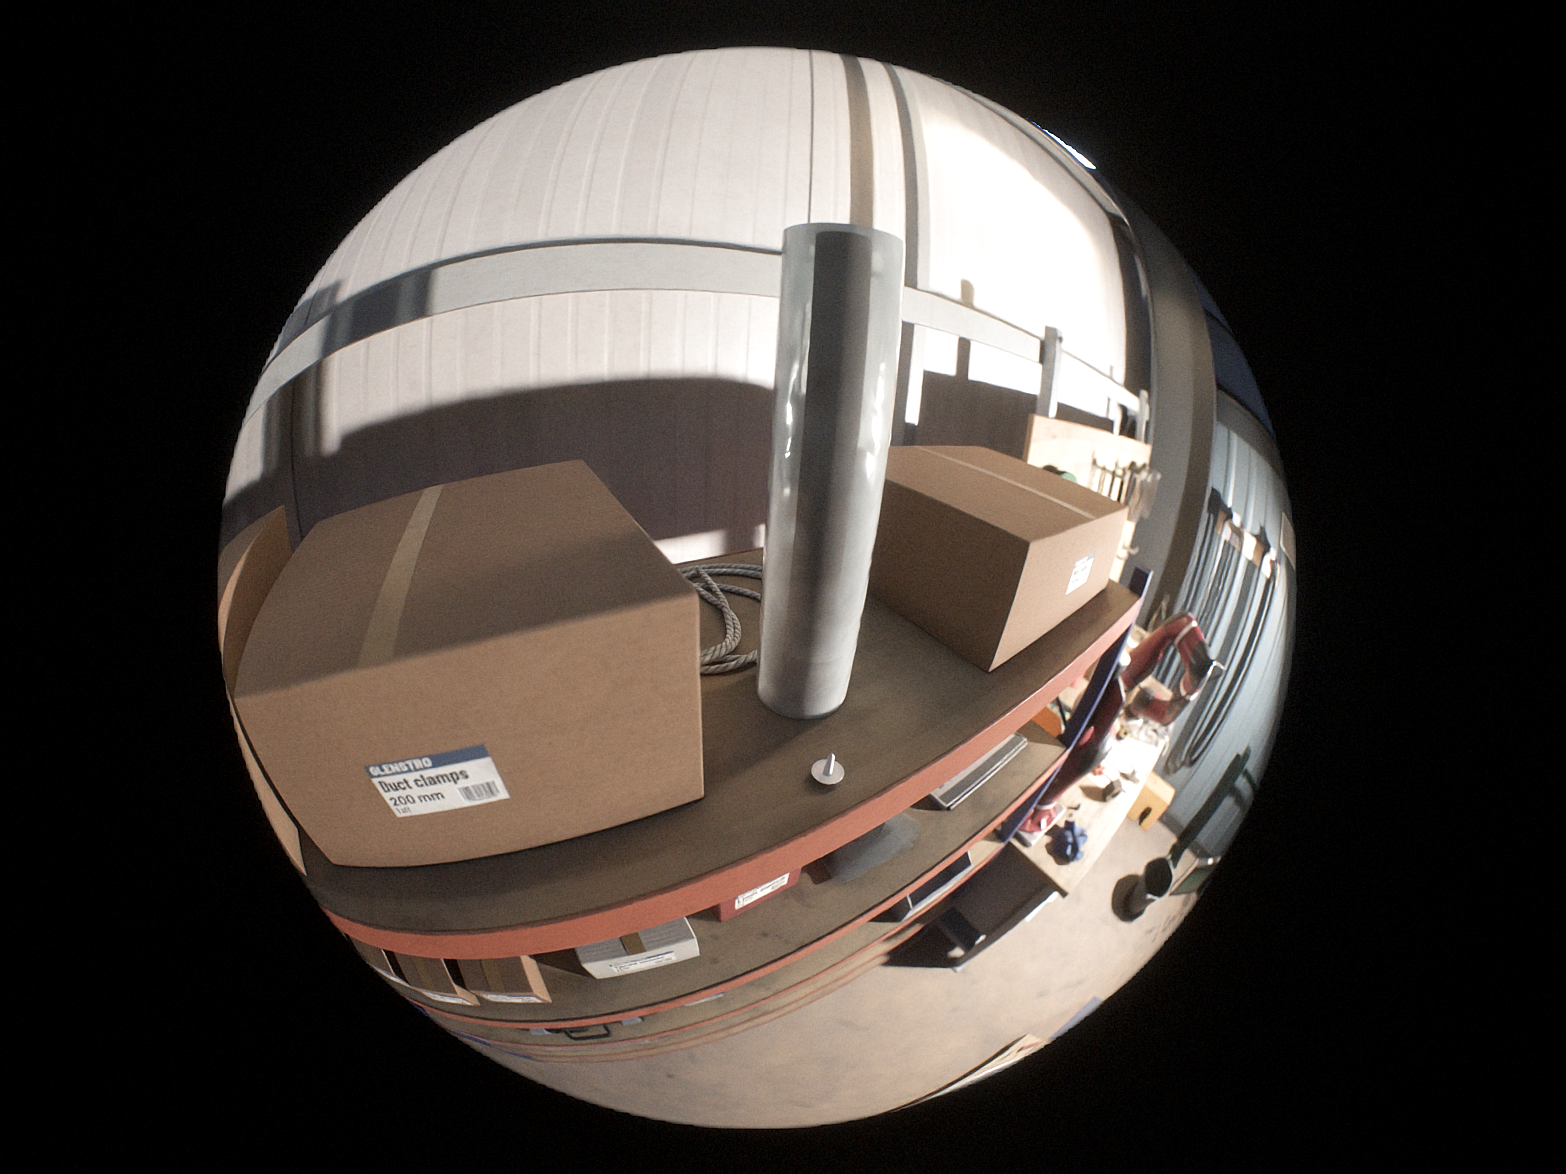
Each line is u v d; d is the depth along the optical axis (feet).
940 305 2.347
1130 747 4.505
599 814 0.952
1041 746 2.908
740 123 1.724
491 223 1.499
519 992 1.121
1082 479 3.855
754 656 1.578
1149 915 3.716
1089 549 1.786
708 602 1.955
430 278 1.113
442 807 0.726
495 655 0.677
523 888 0.798
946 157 2.369
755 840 1.006
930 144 2.241
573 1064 2.605
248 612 0.627
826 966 2.579
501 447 2.179
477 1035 1.211
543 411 2.213
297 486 1.482
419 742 0.653
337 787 0.562
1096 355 4.737
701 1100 2.383
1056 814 3.780
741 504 3.105
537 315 1.943
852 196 2.346
